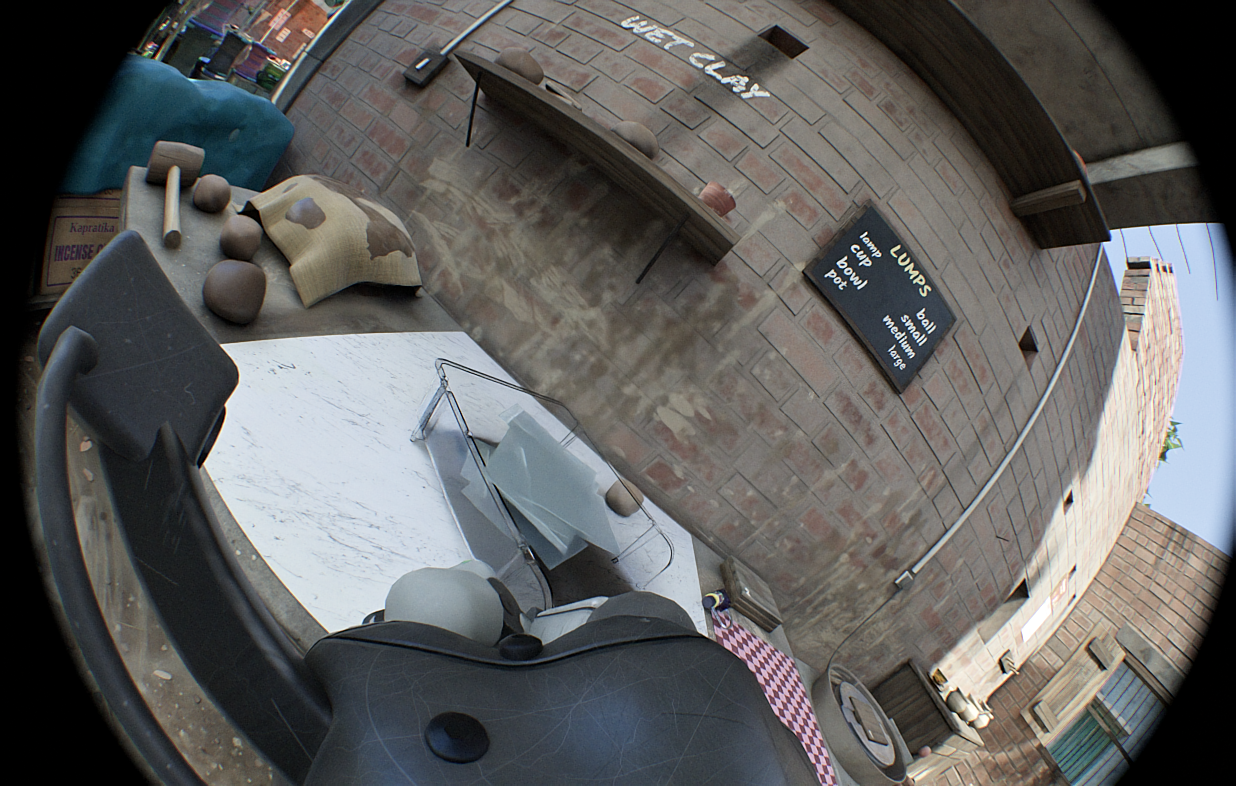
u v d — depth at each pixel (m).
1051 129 0.298
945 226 0.678
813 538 0.872
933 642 0.956
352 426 0.317
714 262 0.722
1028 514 0.828
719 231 0.555
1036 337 0.702
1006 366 0.738
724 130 0.682
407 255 0.557
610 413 0.834
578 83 0.669
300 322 0.339
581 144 0.627
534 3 0.599
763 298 0.763
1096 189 0.377
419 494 0.332
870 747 0.450
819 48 0.594
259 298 0.253
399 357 0.486
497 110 0.691
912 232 0.694
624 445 0.845
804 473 0.837
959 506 0.835
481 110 0.694
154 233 0.131
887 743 0.490
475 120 0.699
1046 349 0.705
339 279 0.420
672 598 0.537
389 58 0.639
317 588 0.172
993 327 0.720
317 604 0.163
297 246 0.356
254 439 0.198
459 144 0.715
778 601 0.917
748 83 0.646
